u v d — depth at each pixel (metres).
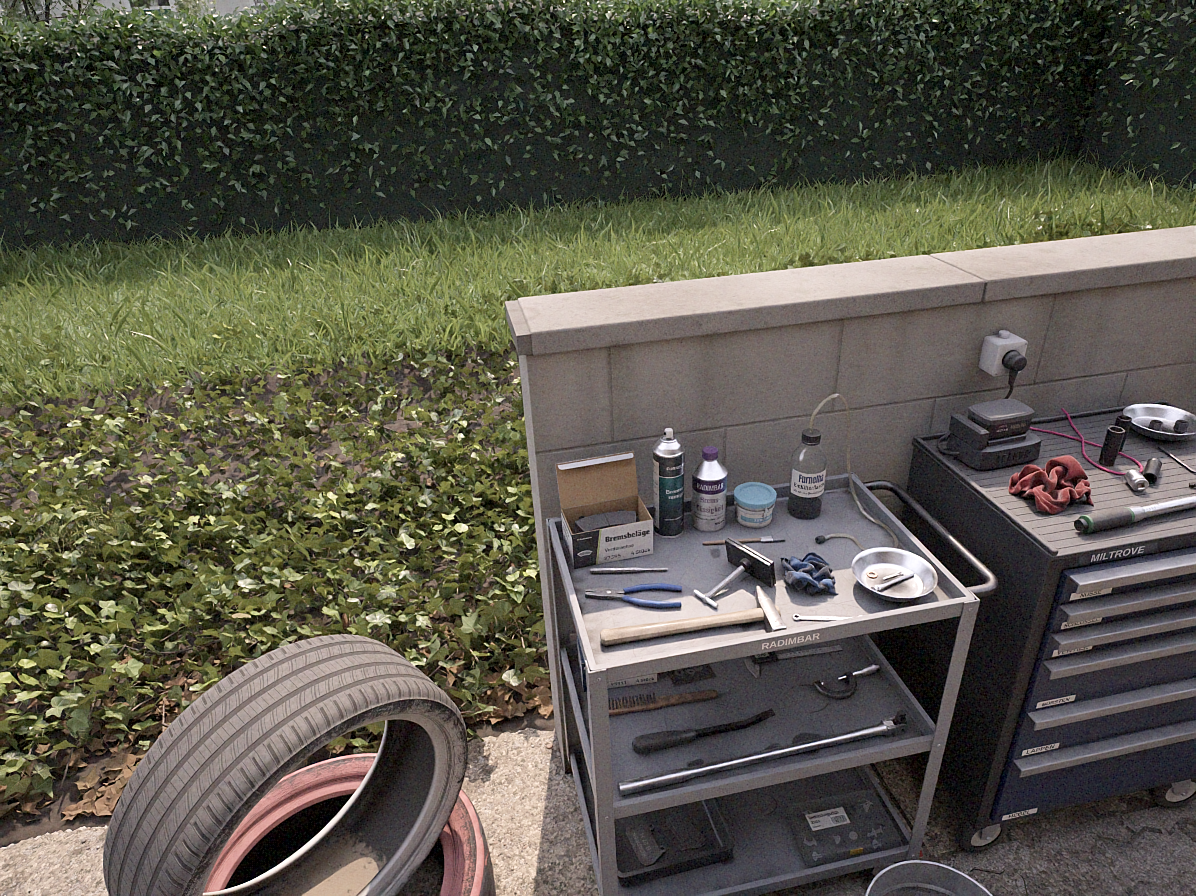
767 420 1.730
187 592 2.825
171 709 2.432
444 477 3.607
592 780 1.500
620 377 1.606
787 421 1.743
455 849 1.695
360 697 1.386
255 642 2.597
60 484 3.384
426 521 3.270
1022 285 1.693
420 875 1.888
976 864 1.856
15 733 2.304
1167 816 1.947
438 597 2.665
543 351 1.531
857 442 1.811
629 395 1.629
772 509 1.667
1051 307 1.750
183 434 4.391
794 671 1.765
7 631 2.522
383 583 3.037
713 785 1.480
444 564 3.152
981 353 1.765
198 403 4.211
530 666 2.266
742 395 1.687
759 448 1.761
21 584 2.690
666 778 1.508
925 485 1.758
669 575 1.532
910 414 1.805
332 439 3.875
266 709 1.335
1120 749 1.662
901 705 1.669
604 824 1.457
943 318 1.704
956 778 1.801
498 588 2.646
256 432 4.373
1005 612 1.547
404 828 1.767
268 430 4.102
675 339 1.592
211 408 4.066
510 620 2.518
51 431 4.341
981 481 1.618
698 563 1.562
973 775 1.733
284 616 2.473
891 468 1.868
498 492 3.398
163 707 2.358
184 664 2.485
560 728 2.050
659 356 1.602
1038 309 1.745
